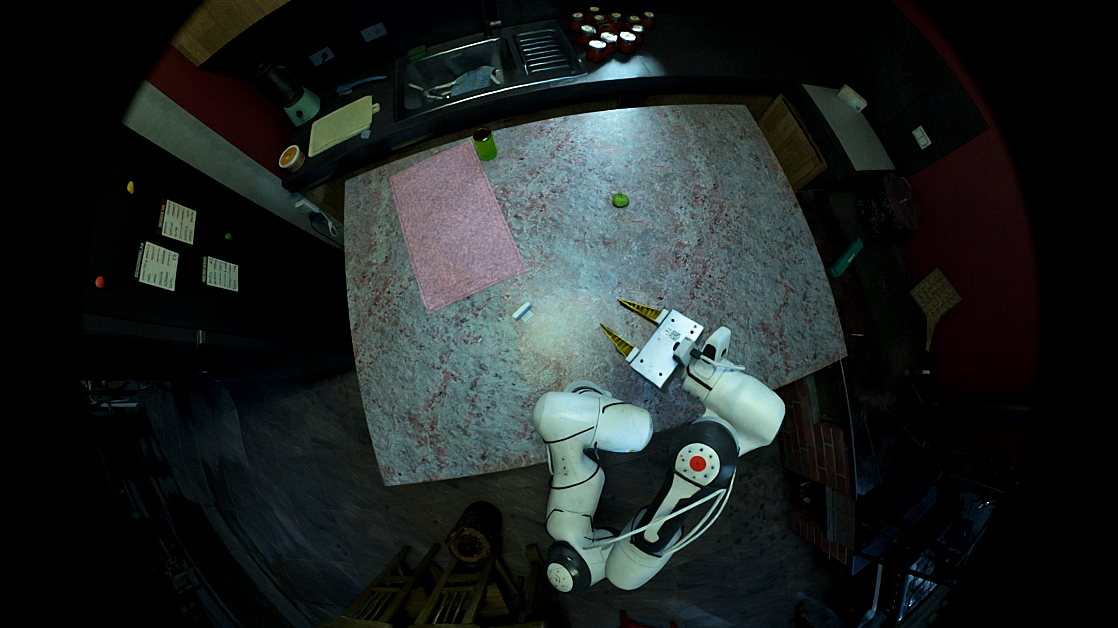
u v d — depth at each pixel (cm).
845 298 113.0
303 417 174.0
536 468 171.2
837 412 121.6
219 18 35.8
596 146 109.1
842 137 104.4
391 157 119.6
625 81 107.8
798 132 123.8
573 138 109.7
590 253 103.0
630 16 103.8
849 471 107.7
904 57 68.0
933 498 97.3
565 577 48.0
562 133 110.0
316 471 168.7
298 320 113.6
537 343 99.0
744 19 116.5
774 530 162.2
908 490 97.9
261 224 95.8
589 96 117.1
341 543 161.1
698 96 125.0
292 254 115.6
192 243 60.4
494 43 112.9
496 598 118.5
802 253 103.5
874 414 105.1
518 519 166.6
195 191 60.5
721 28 114.4
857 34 85.2
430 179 107.1
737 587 156.2
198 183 61.5
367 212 106.0
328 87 109.0
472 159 108.1
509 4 100.1
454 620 90.8
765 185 107.5
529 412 96.0
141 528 115.3
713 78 109.3
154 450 163.2
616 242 103.5
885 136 103.5
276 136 96.0
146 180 39.9
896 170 103.4
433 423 95.4
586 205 105.5
